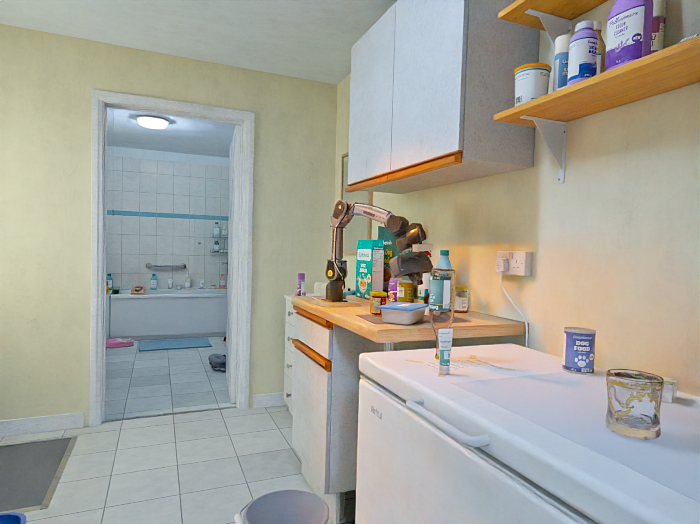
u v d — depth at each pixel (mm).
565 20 1483
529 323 1643
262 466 2441
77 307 2863
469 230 1965
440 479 971
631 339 1293
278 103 3284
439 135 1611
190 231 6293
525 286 1663
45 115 2756
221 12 2437
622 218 1321
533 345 1625
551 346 1551
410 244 1779
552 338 1548
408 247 1771
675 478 645
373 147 2106
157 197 6116
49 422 2823
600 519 619
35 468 2358
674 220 1190
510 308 1732
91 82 2838
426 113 1691
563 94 1245
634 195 1289
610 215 1356
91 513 1988
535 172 1626
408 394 1089
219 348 5195
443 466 961
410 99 1800
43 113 2751
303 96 3352
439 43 1619
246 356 3262
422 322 1574
